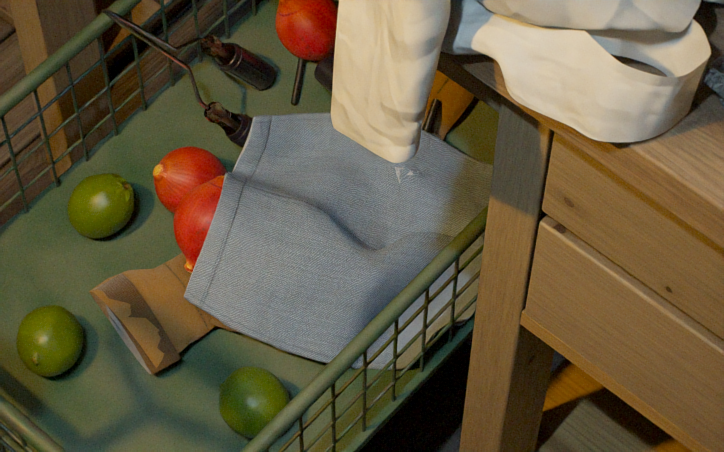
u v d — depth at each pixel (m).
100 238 1.876
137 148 1.933
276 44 2.004
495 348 1.594
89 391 1.786
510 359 1.588
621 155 1.202
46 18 1.822
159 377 1.794
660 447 1.871
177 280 1.818
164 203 1.851
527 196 1.382
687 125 1.195
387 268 1.777
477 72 1.256
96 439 1.760
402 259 1.790
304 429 1.624
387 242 1.844
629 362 1.440
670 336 1.370
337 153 1.893
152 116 1.954
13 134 1.784
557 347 1.512
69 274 1.854
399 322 1.816
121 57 2.331
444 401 2.098
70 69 1.911
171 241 1.874
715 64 1.199
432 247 1.815
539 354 1.643
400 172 1.868
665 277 1.320
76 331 1.768
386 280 1.777
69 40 1.774
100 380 1.792
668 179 1.183
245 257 1.785
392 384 1.748
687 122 1.197
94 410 1.776
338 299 1.771
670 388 1.423
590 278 1.395
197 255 1.792
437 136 1.924
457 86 1.943
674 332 1.362
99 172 1.917
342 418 1.773
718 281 1.275
